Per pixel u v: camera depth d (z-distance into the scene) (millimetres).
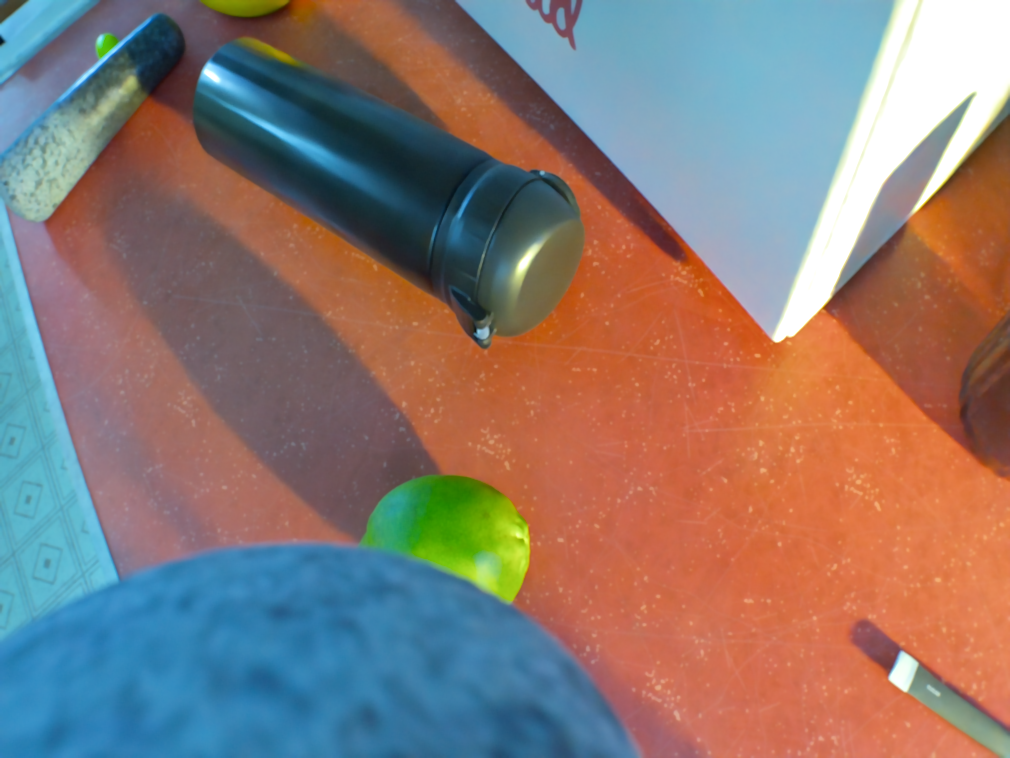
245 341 363
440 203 298
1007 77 282
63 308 391
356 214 319
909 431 300
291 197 343
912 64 184
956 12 180
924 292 321
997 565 274
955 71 218
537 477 317
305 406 345
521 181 298
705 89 249
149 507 338
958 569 276
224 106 345
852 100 189
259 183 358
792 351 321
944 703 253
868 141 208
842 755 259
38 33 491
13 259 411
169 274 386
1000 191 334
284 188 342
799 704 269
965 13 186
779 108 219
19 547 1358
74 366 375
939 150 279
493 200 291
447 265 299
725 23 219
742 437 310
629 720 277
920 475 293
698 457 310
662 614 289
